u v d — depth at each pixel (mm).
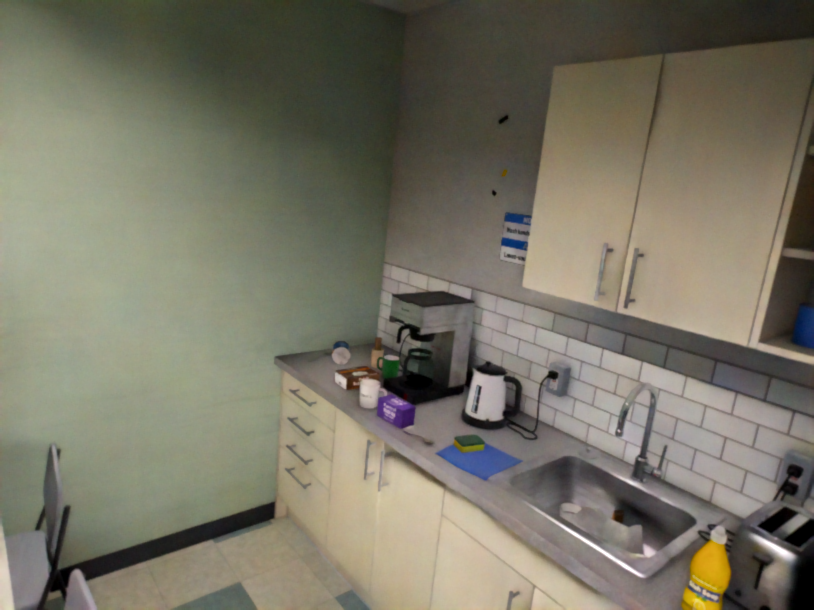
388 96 2759
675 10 1725
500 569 1669
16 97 1847
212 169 2303
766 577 1239
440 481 1857
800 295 1434
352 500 2300
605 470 1887
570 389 2110
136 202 2151
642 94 1488
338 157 2662
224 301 2471
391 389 2358
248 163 2393
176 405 2443
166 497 2515
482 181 2396
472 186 2444
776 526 1389
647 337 1865
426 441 1963
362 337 3013
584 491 1947
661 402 1836
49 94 1901
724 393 1682
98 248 2105
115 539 2411
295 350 2764
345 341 2947
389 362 2512
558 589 1505
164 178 2194
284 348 2721
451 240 2570
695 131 1389
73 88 1939
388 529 2111
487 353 2432
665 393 1824
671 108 1431
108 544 2397
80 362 2159
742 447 1652
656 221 1481
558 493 1980
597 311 2005
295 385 2631
